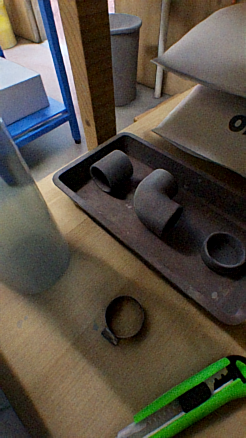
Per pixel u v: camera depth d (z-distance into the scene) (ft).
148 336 0.873
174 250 1.091
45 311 0.930
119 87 3.139
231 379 0.761
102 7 0.968
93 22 0.977
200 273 1.019
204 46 1.102
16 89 2.090
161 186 1.106
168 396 0.722
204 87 1.436
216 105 1.346
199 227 1.172
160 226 1.011
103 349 0.847
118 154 1.238
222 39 1.067
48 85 3.849
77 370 0.807
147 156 1.403
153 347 0.850
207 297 0.953
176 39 2.966
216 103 1.349
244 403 0.748
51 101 2.512
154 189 1.081
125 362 0.821
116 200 1.287
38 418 0.727
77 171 1.286
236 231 1.156
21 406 0.745
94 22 0.980
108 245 1.120
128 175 1.282
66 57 4.651
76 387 0.777
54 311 0.930
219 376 0.766
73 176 1.281
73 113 2.486
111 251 1.100
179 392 0.725
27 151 2.736
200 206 1.258
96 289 0.986
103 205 1.265
